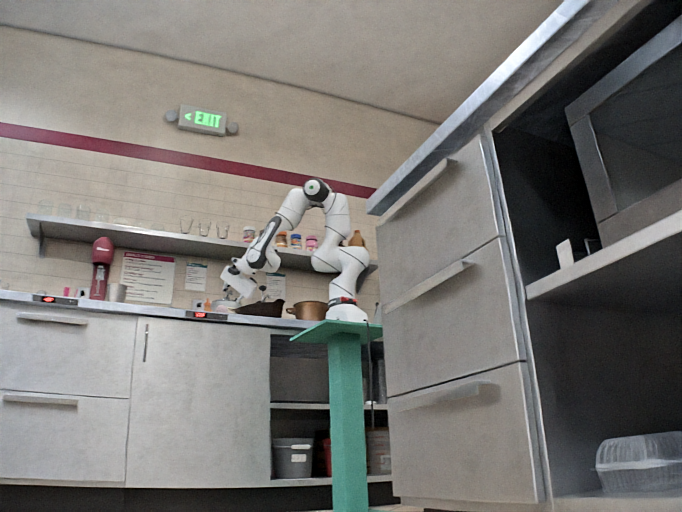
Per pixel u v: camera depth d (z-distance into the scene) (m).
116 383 2.038
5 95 2.990
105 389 2.011
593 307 0.920
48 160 2.963
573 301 0.874
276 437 2.898
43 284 2.691
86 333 2.062
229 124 3.520
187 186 3.295
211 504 2.077
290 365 3.104
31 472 1.773
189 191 3.287
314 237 3.324
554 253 0.929
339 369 2.000
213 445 2.105
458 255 1.007
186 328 2.253
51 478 1.796
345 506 1.791
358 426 1.939
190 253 3.090
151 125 3.353
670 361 0.963
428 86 4.057
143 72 3.485
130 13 3.203
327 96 4.109
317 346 2.854
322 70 3.852
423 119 4.465
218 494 2.105
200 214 3.258
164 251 3.047
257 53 3.649
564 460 0.758
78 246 2.855
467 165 1.015
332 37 3.536
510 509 0.797
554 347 0.839
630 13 0.702
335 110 4.083
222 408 2.182
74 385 1.964
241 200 3.420
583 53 0.785
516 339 0.826
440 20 3.405
